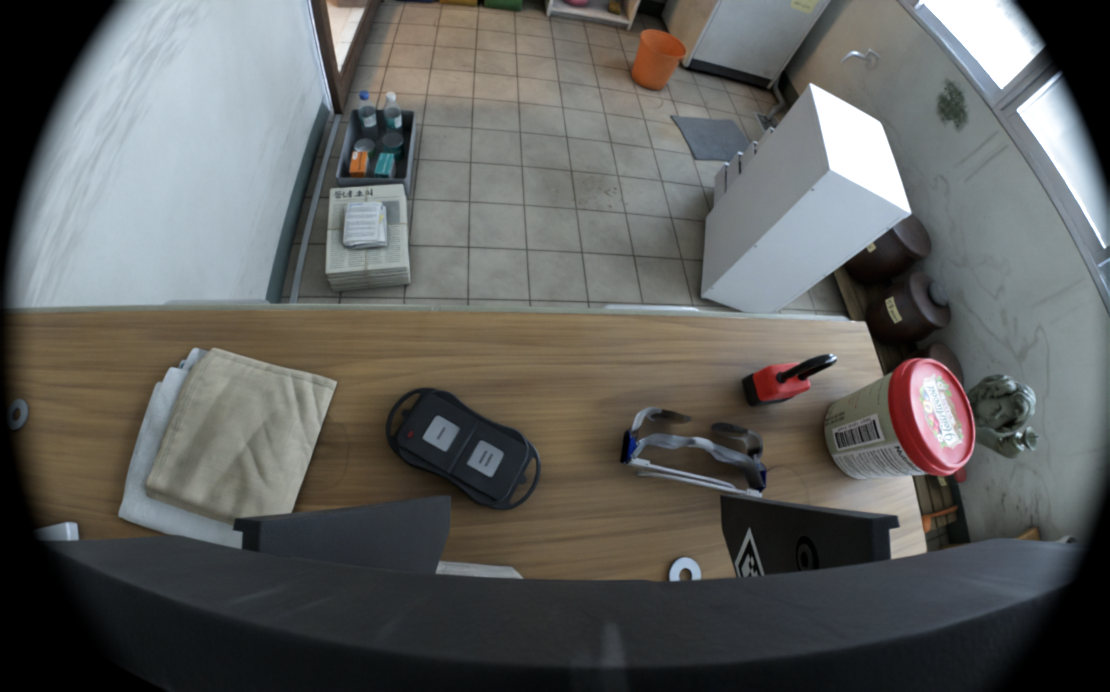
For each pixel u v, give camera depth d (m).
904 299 1.410
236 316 0.336
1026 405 0.780
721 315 0.465
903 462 0.333
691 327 0.436
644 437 0.377
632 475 0.361
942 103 1.371
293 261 1.248
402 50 1.753
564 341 0.397
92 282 0.456
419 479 0.322
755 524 0.090
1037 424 1.082
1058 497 0.975
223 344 0.324
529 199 1.543
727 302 1.490
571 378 0.384
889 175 0.980
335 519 0.064
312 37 1.215
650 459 0.370
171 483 0.261
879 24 1.591
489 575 0.249
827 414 0.429
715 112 2.059
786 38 1.952
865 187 0.917
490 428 0.331
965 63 1.268
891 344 1.554
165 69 0.548
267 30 0.898
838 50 1.868
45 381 0.264
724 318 0.450
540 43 1.980
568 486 0.346
